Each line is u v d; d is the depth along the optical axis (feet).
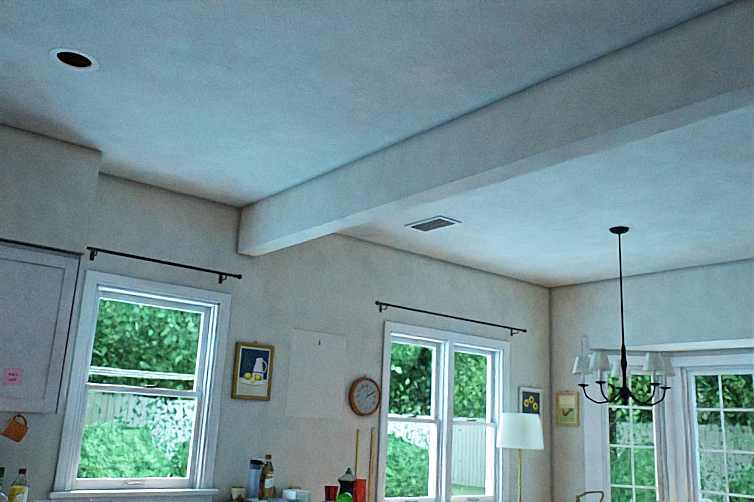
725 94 7.173
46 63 9.274
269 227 14.033
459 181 10.044
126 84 9.752
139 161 12.679
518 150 9.203
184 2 7.761
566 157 8.992
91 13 8.063
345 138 11.216
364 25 8.033
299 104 10.102
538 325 21.107
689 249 16.662
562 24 7.823
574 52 8.380
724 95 7.195
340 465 15.806
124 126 11.174
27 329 11.181
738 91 7.099
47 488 11.948
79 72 9.475
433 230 15.991
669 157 11.334
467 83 9.253
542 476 20.148
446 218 15.098
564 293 21.288
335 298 16.444
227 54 8.819
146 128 11.210
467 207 14.360
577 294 20.918
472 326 19.264
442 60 8.709
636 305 19.353
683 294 18.366
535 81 9.113
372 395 16.563
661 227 15.058
